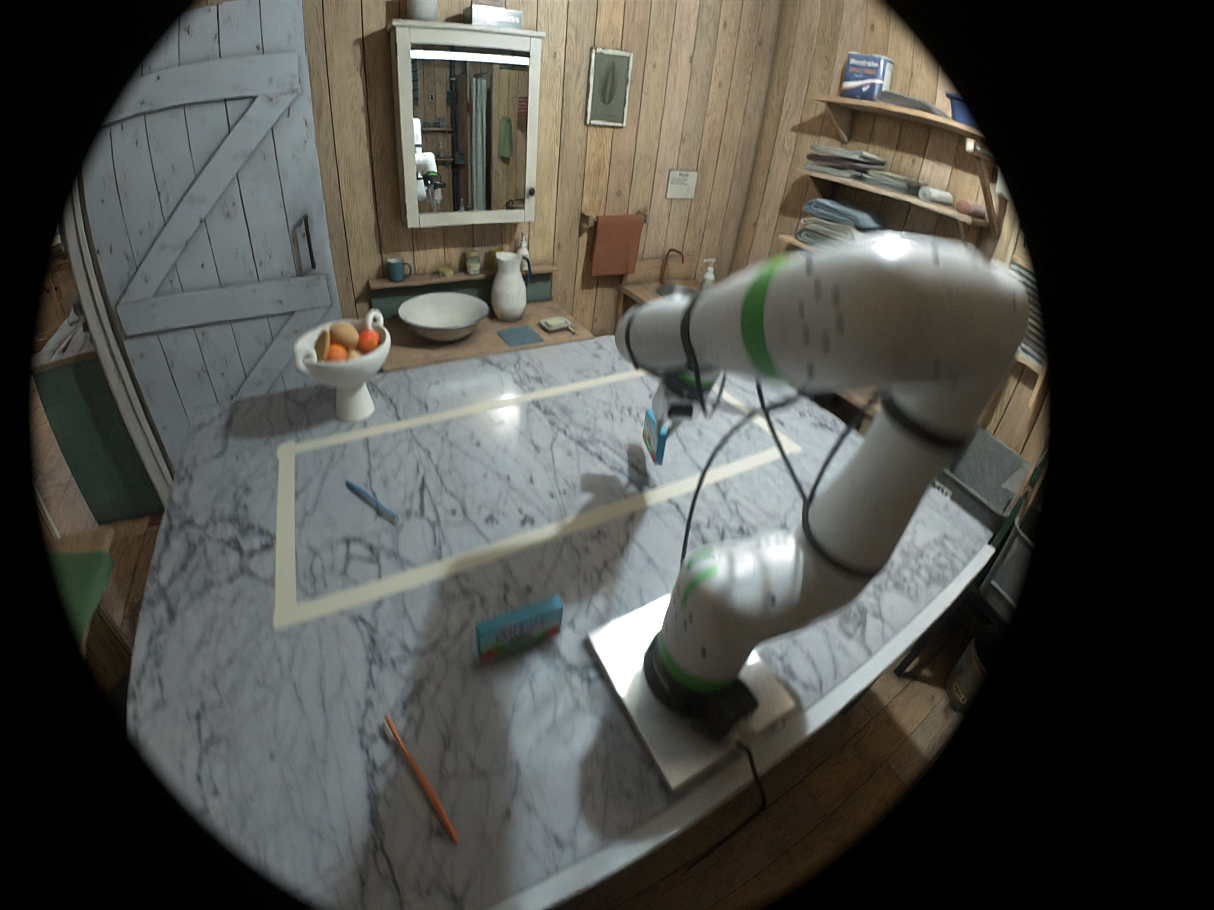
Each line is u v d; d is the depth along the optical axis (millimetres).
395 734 614
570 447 1205
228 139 1349
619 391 1457
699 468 1162
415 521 968
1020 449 1446
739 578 560
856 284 316
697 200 2427
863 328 314
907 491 483
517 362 1583
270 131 1402
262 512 957
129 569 1760
